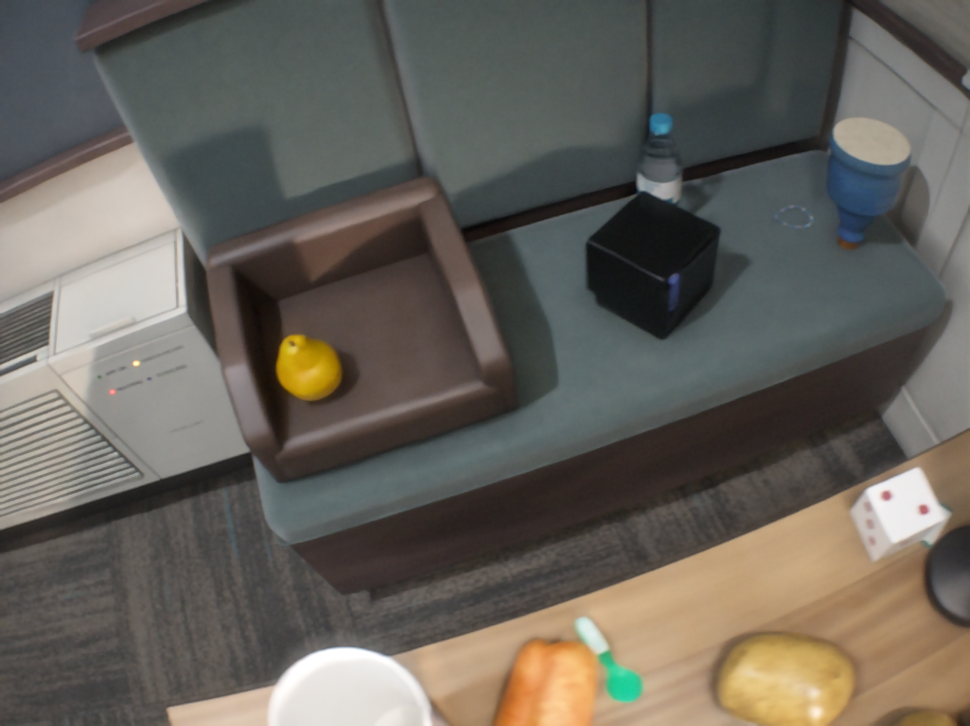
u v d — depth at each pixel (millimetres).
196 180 940
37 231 1030
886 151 932
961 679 482
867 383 1241
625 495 1257
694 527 1363
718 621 546
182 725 524
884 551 533
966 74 831
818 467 1402
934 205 1067
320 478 969
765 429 1235
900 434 1388
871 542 553
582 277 1124
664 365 1021
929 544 554
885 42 1010
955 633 506
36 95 854
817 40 1064
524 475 1073
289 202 1029
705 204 1192
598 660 539
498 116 1027
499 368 907
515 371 1038
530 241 1177
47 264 1088
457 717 522
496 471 991
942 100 942
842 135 961
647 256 966
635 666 533
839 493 596
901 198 1160
